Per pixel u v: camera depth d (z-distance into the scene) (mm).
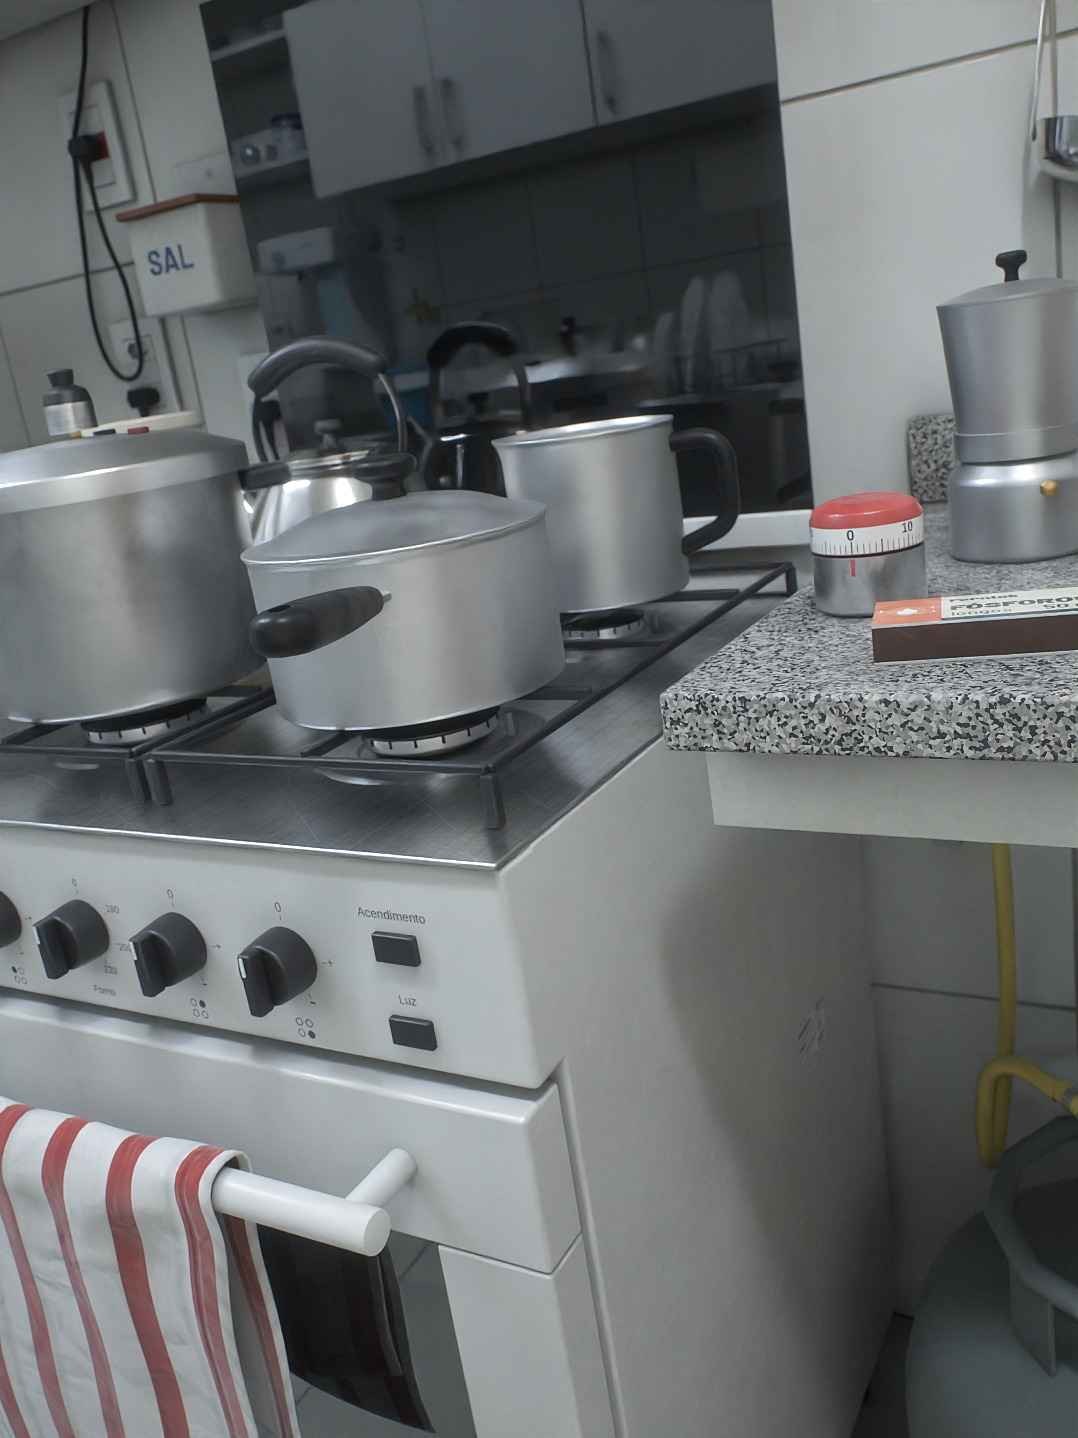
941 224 970
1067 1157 1174
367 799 677
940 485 1012
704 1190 787
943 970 1174
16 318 1493
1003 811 581
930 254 981
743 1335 852
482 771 599
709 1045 790
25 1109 723
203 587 796
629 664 875
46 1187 697
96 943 721
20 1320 768
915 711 534
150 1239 672
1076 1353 788
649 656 756
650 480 871
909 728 538
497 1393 672
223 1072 699
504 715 741
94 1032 750
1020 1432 765
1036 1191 955
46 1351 761
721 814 655
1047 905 1105
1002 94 922
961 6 916
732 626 939
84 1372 749
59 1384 766
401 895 603
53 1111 723
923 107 950
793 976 934
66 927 711
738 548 1009
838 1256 1049
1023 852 1100
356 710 669
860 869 1090
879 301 1010
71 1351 747
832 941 1020
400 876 599
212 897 673
